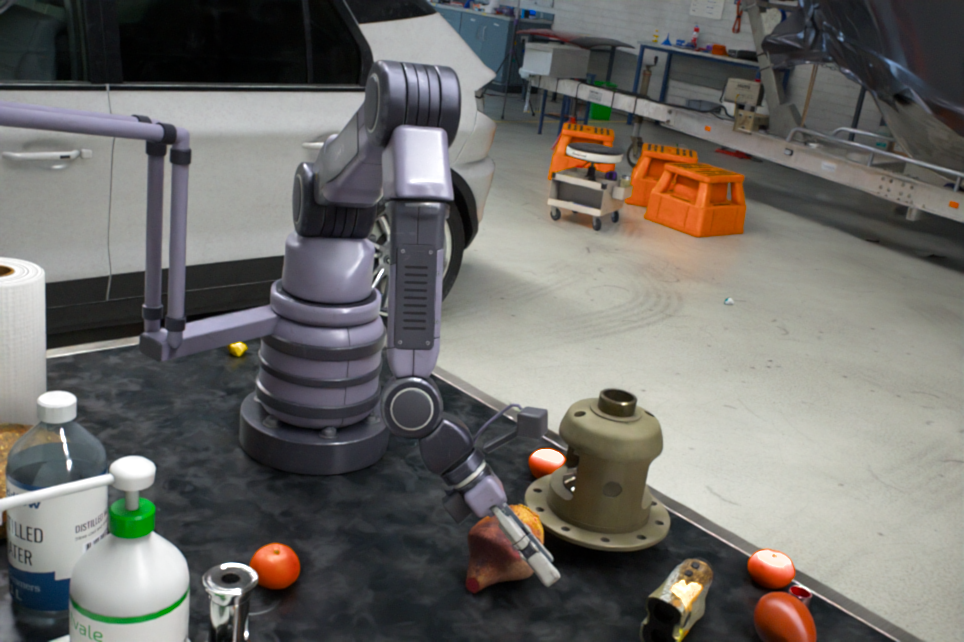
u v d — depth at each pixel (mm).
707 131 7789
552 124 10517
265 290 3728
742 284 5599
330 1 3602
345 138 1097
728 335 4726
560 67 8861
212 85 3308
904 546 3047
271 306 1323
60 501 948
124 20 6979
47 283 3121
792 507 3190
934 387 4418
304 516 1228
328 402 1316
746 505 3163
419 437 938
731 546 1292
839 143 7443
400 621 1060
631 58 11817
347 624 1044
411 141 930
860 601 2730
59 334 3725
